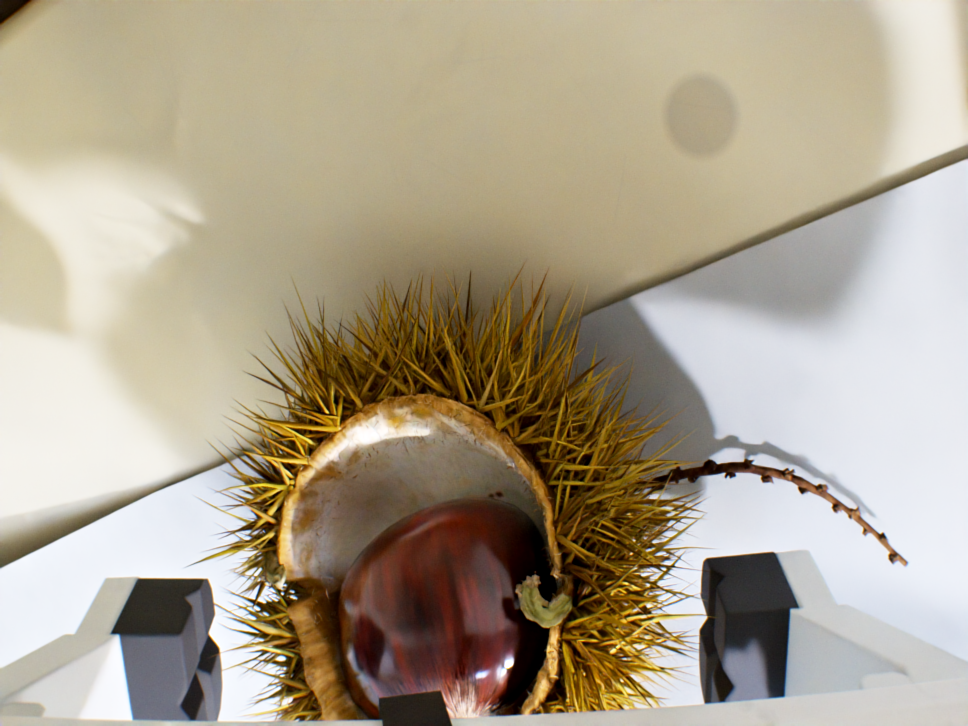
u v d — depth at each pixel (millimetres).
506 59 155
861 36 142
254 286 179
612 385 170
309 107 164
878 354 158
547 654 143
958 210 147
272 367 184
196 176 173
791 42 145
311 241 173
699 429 170
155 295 184
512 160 161
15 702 126
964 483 163
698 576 180
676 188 157
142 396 193
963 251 149
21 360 196
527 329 171
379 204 168
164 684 145
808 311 158
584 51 152
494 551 150
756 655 143
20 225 184
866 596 175
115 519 202
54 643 140
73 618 212
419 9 155
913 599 173
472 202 165
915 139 146
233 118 168
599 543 146
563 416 149
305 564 164
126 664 144
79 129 174
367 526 171
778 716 105
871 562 172
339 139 165
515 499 164
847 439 165
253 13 160
